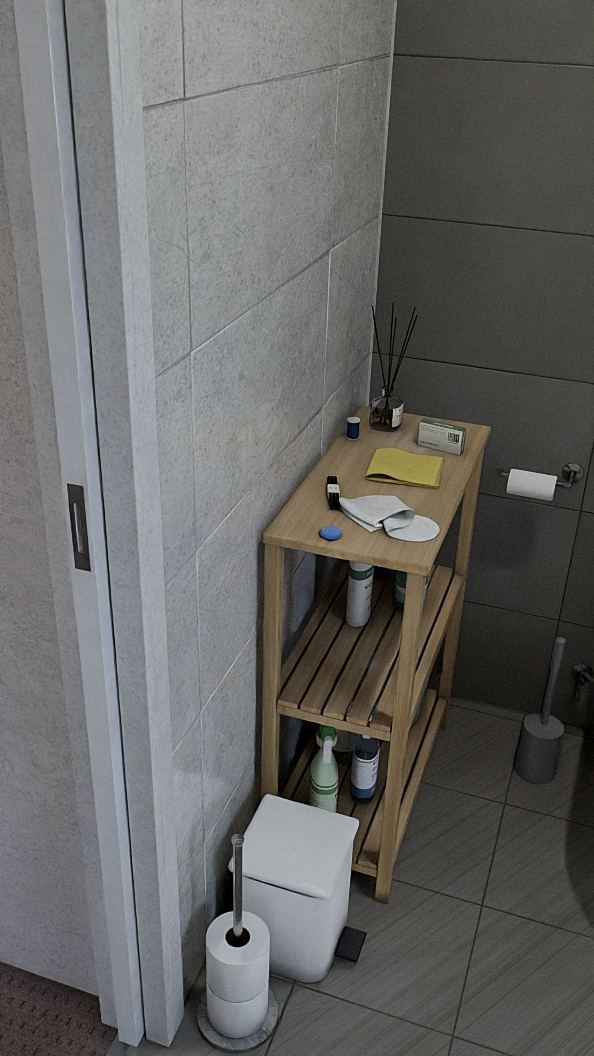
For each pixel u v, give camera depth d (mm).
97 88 954
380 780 2163
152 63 1039
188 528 1380
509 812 2227
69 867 1642
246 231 1376
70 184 1002
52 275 1039
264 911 1770
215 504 1463
